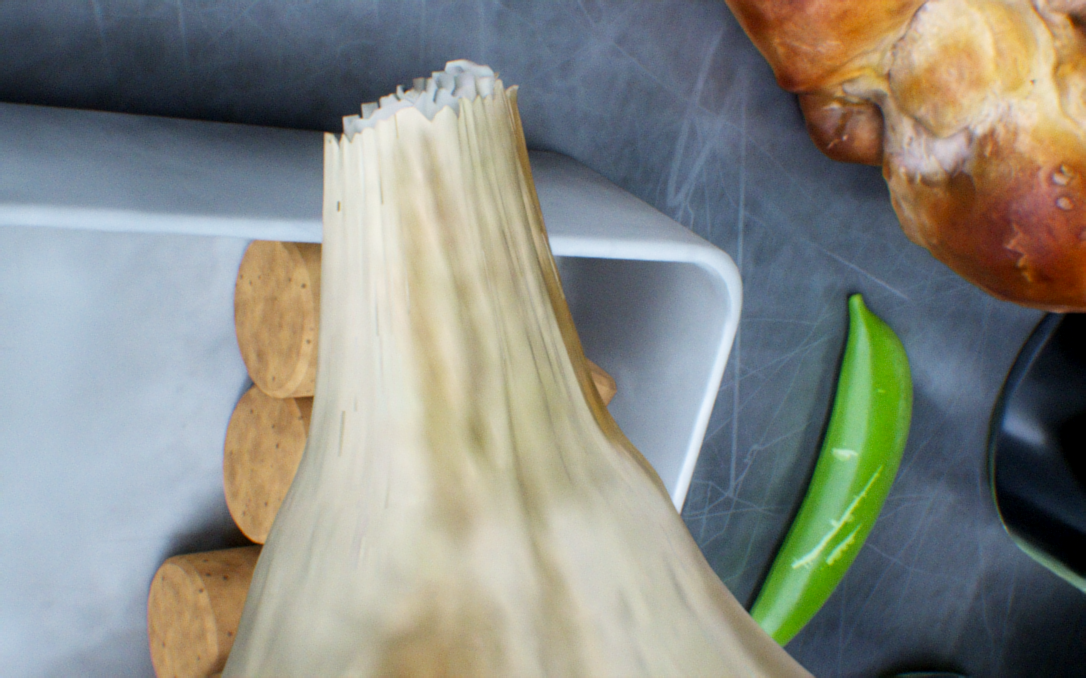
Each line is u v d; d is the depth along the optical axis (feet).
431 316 0.301
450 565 0.293
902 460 1.307
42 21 0.857
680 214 1.108
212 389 0.972
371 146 0.302
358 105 0.963
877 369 1.217
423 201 0.301
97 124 0.847
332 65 0.945
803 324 1.201
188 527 0.998
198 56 0.905
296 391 0.912
